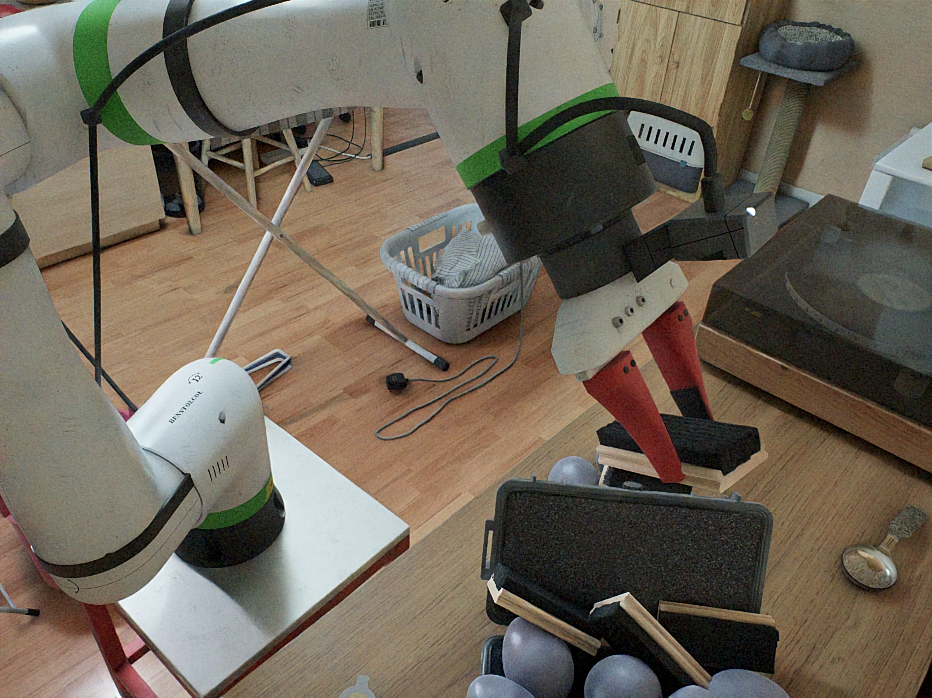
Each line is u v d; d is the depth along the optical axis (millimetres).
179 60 574
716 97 2943
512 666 619
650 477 811
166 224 2820
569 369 421
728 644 654
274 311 2402
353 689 627
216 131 622
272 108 602
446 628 715
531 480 675
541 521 675
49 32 606
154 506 738
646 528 672
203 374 876
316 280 2565
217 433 834
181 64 575
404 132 3703
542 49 387
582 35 402
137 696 1181
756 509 665
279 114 613
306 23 555
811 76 2688
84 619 1502
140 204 2624
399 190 3171
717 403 1007
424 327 2322
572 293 438
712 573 675
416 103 570
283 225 2866
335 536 1009
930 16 2685
